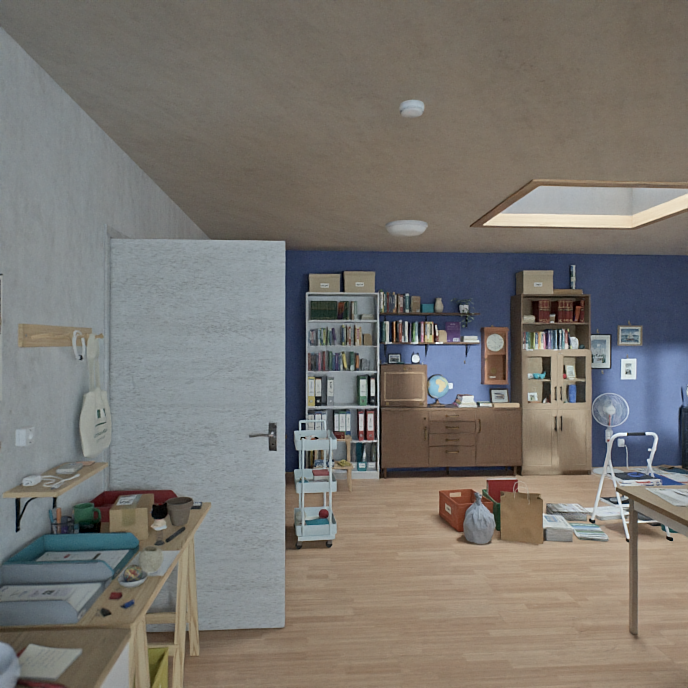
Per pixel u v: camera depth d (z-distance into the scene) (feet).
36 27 5.753
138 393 8.805
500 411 18.934
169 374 8.840
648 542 12.851
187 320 8.863
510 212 15.308
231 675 7.712
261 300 8.947
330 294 18.880
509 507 12.935
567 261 20.397
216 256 8.898
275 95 7.334
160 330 8.832
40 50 6.206
